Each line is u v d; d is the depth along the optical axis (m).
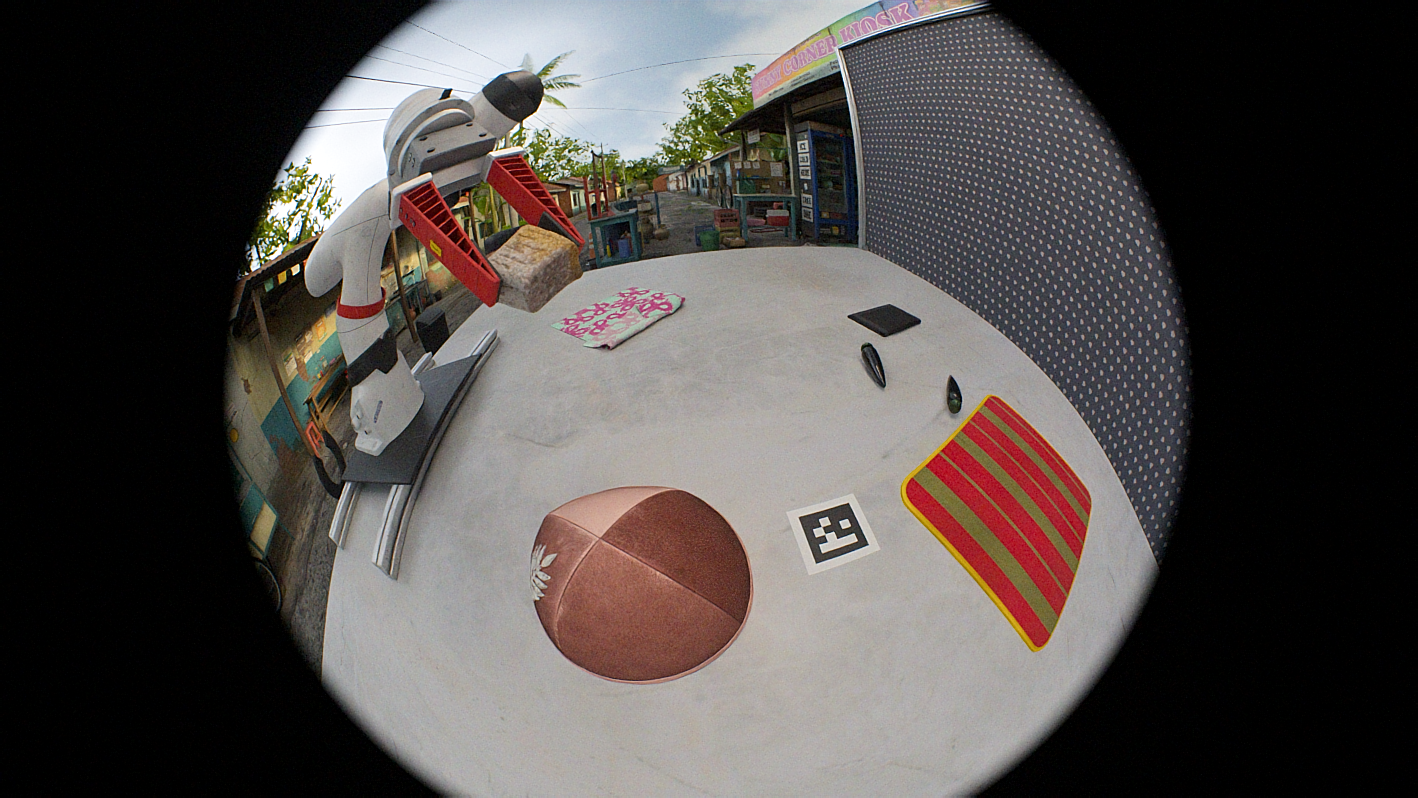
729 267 0.793
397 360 0.302
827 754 0.070
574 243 0.134
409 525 0.220
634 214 3.831
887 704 0.095
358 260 0.160
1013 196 0.282
